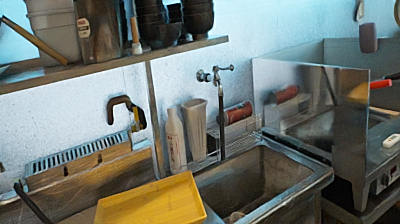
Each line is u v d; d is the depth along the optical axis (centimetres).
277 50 150.6
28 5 78.8
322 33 168.2
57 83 97.5
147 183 112.3
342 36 178.9
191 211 89.0
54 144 99.7
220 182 125.1
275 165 129.2
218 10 127.6
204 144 122.5
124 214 94.0
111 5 77.0
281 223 100.1
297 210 103.9
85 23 75.1
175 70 120.5
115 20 78.4
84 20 75.0
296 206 97.3
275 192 133.0
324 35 169.4
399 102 136.9
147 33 97.8
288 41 154.0
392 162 107.2
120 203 100.2
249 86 143.8
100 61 77.3
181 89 123.4
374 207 106.3
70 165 97.0
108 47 77.4
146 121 112.9
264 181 138.5
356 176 100.4
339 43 159.8
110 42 77.5
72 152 102.0
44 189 94.1
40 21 80.4
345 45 156.7
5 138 91.8
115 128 110.5
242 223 86.6
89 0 73.6
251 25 138.8
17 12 88.7
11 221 90.5
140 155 110.7
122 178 108.2
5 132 91.5
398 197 116.8
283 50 151.5
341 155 104.4
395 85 137.1
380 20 199.3
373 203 108.3
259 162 136.3
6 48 88.5
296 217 104.2
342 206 109.3
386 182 108.1
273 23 146.3
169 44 89.0
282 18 149.2
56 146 100.2
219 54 131.3
